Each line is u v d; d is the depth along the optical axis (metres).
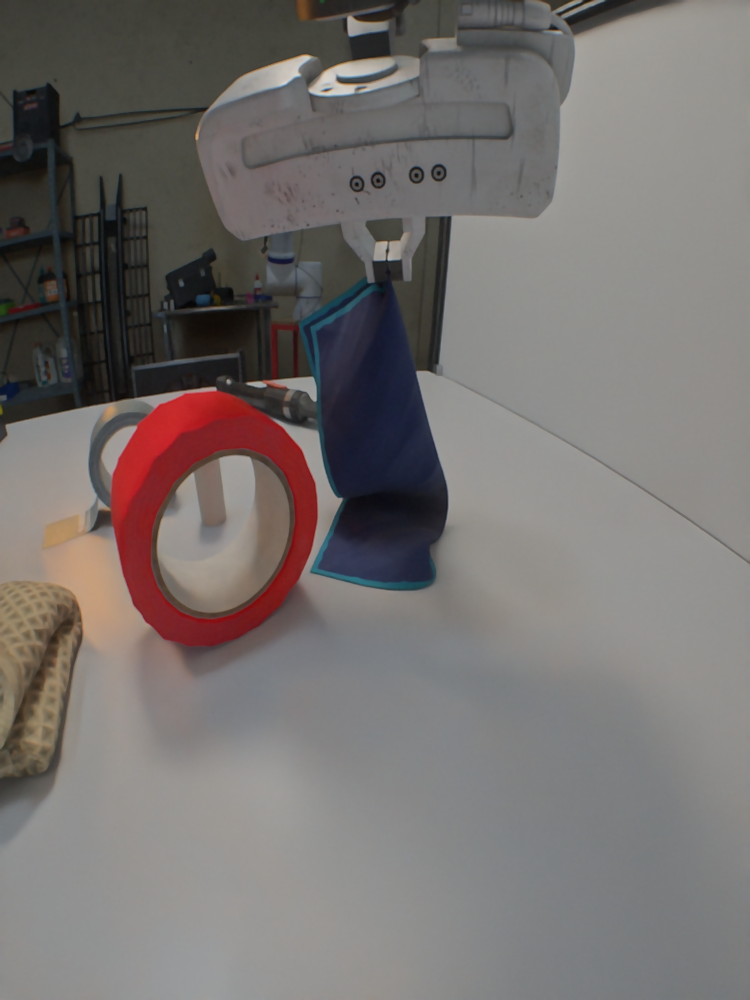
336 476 0.279
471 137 0.139
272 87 0.121
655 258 0.328
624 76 0.287
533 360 0.544
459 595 0.240
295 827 0.123
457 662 0.196
